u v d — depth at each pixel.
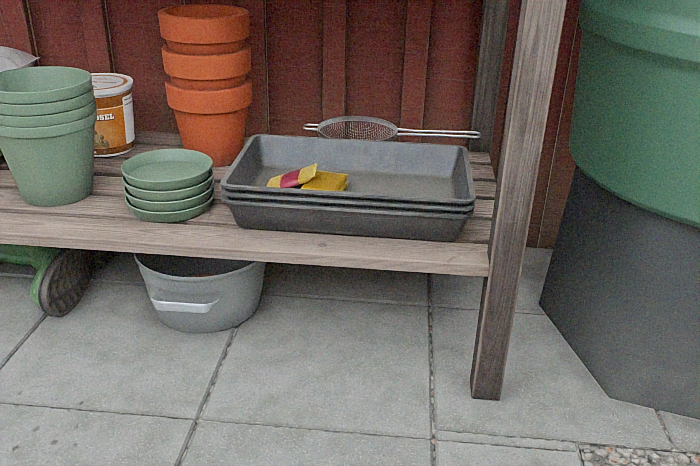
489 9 1.227
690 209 0.882
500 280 0.951
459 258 0.962
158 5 1.360
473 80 1.375
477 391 1.045
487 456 0.948
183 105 1.165
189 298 1.133
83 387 1.051
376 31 1.347
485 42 1.254
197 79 1.138
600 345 1.088
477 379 1.034
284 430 0.981
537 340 1.197
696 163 0.854
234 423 0.999
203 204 1.049
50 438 0.954
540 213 1.497
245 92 1.192
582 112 1.026
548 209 1.468
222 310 1.162
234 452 0.940
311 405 1.031
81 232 0.998
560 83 1.363
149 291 1.182
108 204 1.086
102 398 1.030
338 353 1.147
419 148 1.152
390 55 1.367
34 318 1.212
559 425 1.008
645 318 0.996
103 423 0.983
